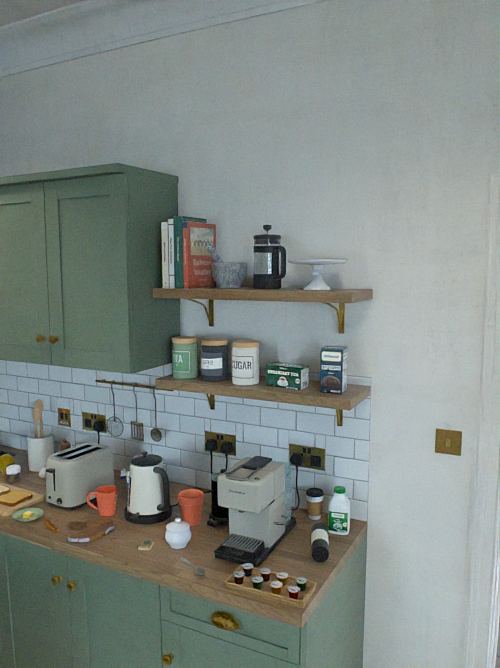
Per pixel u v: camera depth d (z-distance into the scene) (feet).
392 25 6.041
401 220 6.243
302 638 5.150
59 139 8.400
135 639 6.169
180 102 7.368
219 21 6.929
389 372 6.500
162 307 7.343
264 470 6.052
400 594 6.735
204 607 5.668
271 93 6.773
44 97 8.448
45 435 8.826
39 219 7.250
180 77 7.326
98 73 7.931
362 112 6.302
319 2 6.367
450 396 6.213
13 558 6.982
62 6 7.455
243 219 7.139
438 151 5.980
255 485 5.703
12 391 9.467
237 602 5.292
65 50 8.043
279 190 6.870
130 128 7.781
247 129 6.973
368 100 6.255
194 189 7.419
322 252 6.709
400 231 6.262
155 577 5.729
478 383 6.003
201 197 7.384
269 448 7.310
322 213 6.654
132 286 6.785
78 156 8.265
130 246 6.712
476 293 5.969
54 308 7.302
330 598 5.695
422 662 6.700
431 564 6.519
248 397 6.465
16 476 8.116
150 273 7.081
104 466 7.549
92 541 6.353
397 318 6.388
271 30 6.680
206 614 5.667
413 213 6.175
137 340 6.925
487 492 6.101
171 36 7.318
